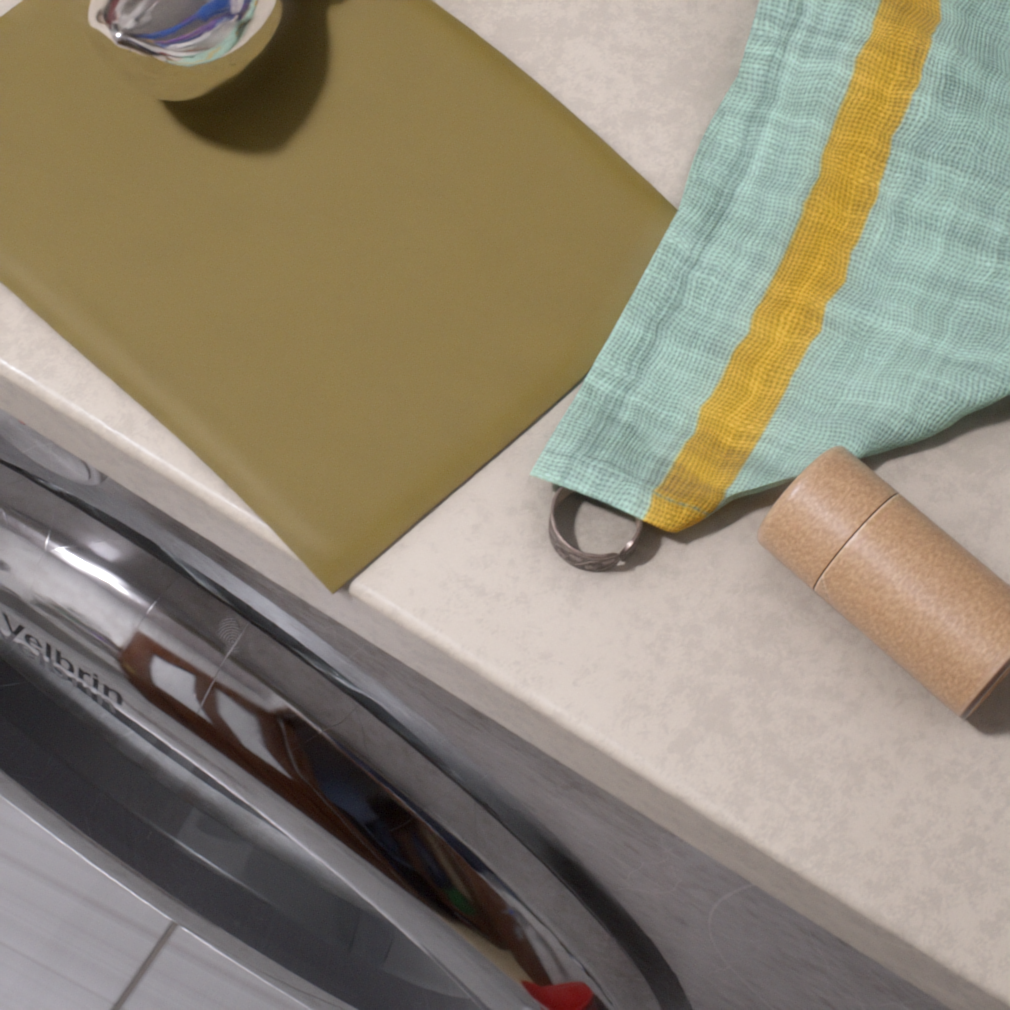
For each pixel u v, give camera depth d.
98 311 0.530
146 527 0.801
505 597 0.501
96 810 1.099
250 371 0.523
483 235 0.538
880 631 0.479
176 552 0.806
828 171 0.533
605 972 0.802
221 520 0.517
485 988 0.792
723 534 0.507
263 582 0.731
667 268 0.531
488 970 0.781
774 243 0.534
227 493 0.512
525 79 0.557
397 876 0.757
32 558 0.756
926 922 0.469
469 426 0.517
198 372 0.523
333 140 0.550
